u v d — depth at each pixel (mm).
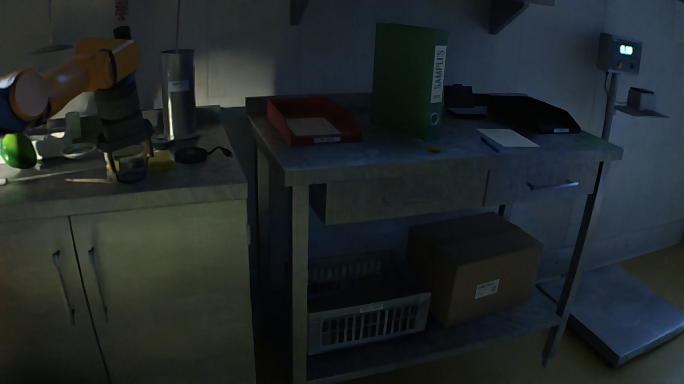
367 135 1360
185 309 1155
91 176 1062
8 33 1242
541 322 1668
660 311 1972
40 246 974
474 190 1315
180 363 1212
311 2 1535
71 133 1279
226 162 1175
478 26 1757
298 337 1312
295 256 1207
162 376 1211
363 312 1490
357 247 1970
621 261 2601
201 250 1109
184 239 1084
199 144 1298
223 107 1582
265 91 1607
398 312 1701
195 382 1252
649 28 2049
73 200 950
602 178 1472
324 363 1464
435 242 1678
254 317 1923
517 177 1349
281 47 1565
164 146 1194
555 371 1782
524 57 1875
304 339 1321
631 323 1903
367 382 1744
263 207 1637
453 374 1787
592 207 1514
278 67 1588
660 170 2478
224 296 1176
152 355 1176
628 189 2423
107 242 1026
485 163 1253
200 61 1498
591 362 1817
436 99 1296
